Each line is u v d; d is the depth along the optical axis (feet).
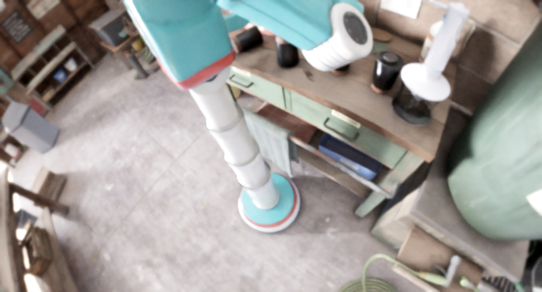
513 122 1.047
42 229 4.123
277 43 2.131
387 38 2.438
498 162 1.242
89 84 9.204
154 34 0.869
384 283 3.378
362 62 2.291
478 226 1.684
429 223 2.052
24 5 5.311
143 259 4.303
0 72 5.549
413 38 2.395
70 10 7.481
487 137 1.375
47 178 5.215
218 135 1.929
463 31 1.802
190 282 3.953
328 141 4.200
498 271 1.580
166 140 5.976
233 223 4.494
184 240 4.436
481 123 1.487
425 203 2.114
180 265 4.159
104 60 10.345
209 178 5.128
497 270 1.585
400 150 1.947
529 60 0.836
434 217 2.014
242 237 4.317
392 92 2.008
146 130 6.355
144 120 6.620
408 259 2.242
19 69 6.288
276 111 4.681
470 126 1.721
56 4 6.758
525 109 0.915
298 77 2.287
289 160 3.414
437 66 1.308
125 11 6.971
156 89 7.384
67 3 7.243
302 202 4.505
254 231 4.347
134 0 0.709
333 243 3.984
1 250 2.086
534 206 0.930
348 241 3.951
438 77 1.402
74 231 4.902
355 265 3.697
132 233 4.667
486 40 1.646
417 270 2.148
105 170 5.845
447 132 2.493
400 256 2.283
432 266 2.074
